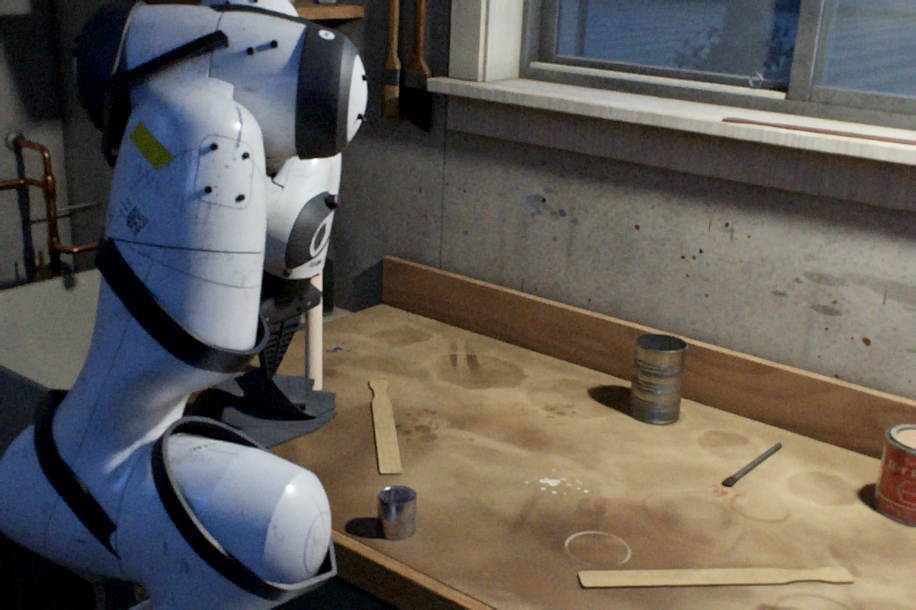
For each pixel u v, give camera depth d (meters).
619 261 1.671
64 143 2.547
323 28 0.824
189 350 0.725
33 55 2.438
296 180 1.208
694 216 1.574
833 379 1.493
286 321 1.405
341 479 1.351
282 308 1.374
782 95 1.550
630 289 1.671
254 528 0.721
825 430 1.507
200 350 0.727
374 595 1.195
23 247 2.530
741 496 1.354
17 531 0.779
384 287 1.977
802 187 1.451
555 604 1.118
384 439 1.453
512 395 1.619
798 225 1.480
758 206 1.510
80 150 2.513
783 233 1.496
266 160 1.006
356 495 1.314
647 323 1.666
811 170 1.438
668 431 1.523
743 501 1.342
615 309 1.697
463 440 1.468
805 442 1.509
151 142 0.722
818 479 1.406
